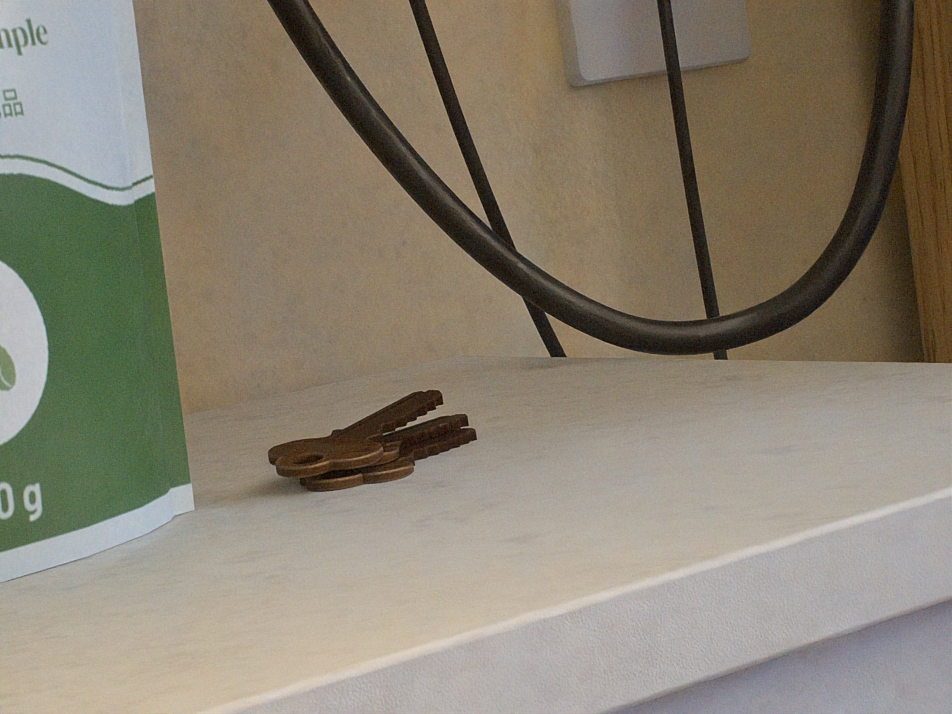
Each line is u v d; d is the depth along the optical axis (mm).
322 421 586
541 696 343
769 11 764
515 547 392
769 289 765
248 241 657
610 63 719
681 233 744
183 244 646
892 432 451
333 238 672
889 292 795
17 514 427
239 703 315
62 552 436
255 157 658
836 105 781
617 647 350
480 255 619
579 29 713
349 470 487
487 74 702
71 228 441
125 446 450
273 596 380
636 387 566
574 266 720
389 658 328
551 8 715
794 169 771
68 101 444
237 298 655
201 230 649
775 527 378
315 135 669
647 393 553
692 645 359
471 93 699
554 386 589
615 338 623
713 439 473
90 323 443
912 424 457
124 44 467
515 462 480
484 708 337
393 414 506
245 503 477
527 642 341
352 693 325
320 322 670
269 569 403
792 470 426
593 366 618
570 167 719
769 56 764
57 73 442
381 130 612
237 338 655
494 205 633
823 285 631
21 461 428
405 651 330
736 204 757
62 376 435
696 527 387
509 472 468
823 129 778
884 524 381
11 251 428
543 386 592
